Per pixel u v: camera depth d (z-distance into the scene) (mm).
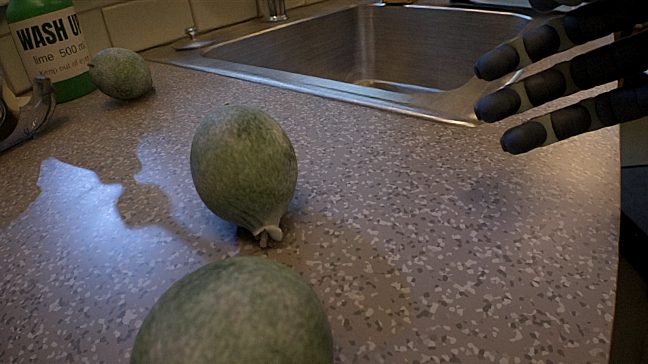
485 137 232
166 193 201
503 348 112
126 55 310
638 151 1833
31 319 129
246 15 672
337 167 212
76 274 150
